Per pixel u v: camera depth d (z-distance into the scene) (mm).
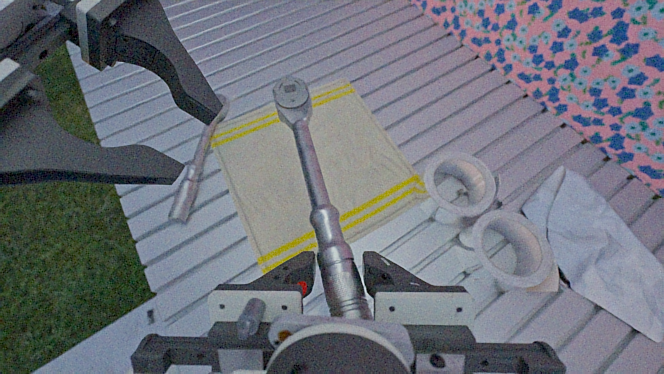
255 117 527
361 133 512
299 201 450
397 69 589
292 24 655
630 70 416
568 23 450
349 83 569
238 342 119
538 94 544
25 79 108
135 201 449
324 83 569
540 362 106
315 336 93
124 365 587
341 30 645
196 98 162
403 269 165
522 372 109
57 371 582
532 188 465
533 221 423
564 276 364
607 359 366
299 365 81
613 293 384
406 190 461
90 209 1241
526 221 386
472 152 496
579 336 367
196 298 385
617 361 355
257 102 545
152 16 154
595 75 454
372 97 553
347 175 472
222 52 609
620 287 387
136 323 623
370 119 527
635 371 350
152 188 460
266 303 123
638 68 407
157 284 392
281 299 122
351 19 664
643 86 412
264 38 640
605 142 488
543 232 411
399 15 672
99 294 1083
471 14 578
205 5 685
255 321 111
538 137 512
